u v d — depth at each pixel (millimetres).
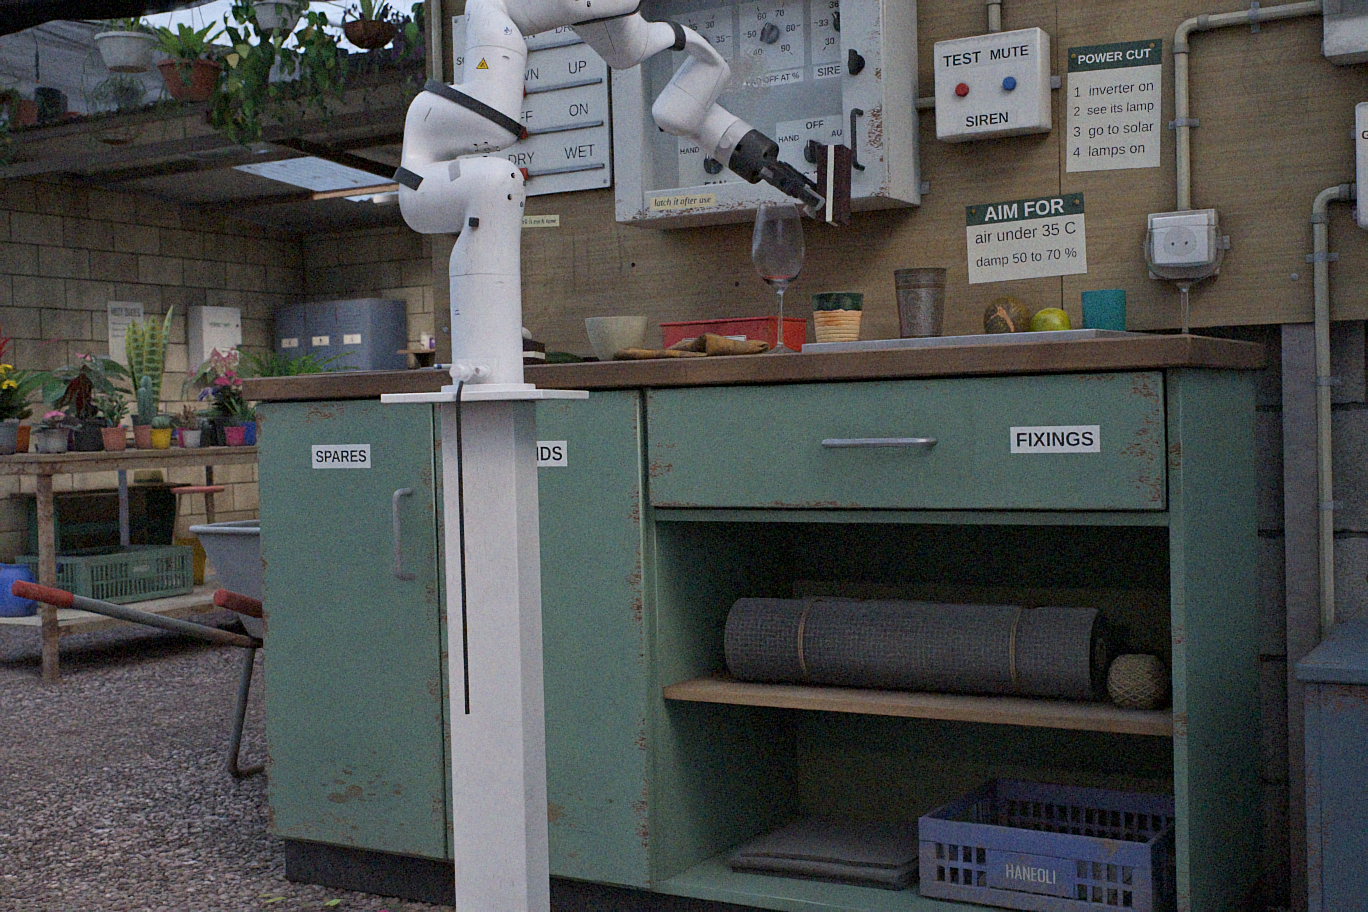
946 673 2334
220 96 8307
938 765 2766
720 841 2650
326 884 2871
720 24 2909
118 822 3394
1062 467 2141
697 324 2807
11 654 5998
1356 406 2526
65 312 10483
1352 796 2013
